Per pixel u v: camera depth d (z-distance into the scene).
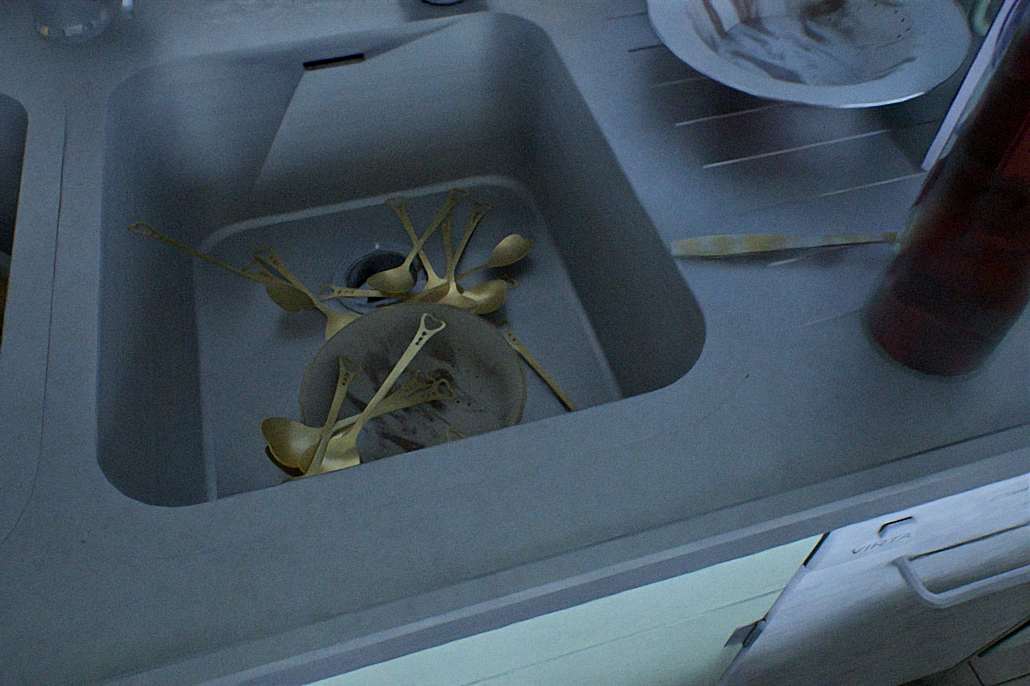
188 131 0.633
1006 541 0.613
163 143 0.624
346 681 0.428
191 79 0.604
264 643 0.334
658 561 0.360
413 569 0.357
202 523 0.369
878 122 0.550
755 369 0.424
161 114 0.612
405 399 0.560
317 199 0.716
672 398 0.412
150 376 0.500
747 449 0.395
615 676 0.591
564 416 0.405
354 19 0.624
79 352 0.428
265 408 0.597
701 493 0.380
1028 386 0.418
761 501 0.375
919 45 0.546
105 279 0.465
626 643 0.529
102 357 0.430
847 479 0.382
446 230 0.700
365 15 0.627
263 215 0.713
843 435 0.400
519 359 0.548
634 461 0.390
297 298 0.642
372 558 0.360
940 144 0.501
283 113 0.646
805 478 0.385
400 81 0.654
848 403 0.411
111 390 0.430
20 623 0.342
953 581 0.670
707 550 0.367
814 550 0.496
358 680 0.433
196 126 0.633
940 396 0.414
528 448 0.394
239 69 0.609
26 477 0.383
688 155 0.528
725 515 0.370
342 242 0.701
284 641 0.335
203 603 0.347
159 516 0.371
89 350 0.429
